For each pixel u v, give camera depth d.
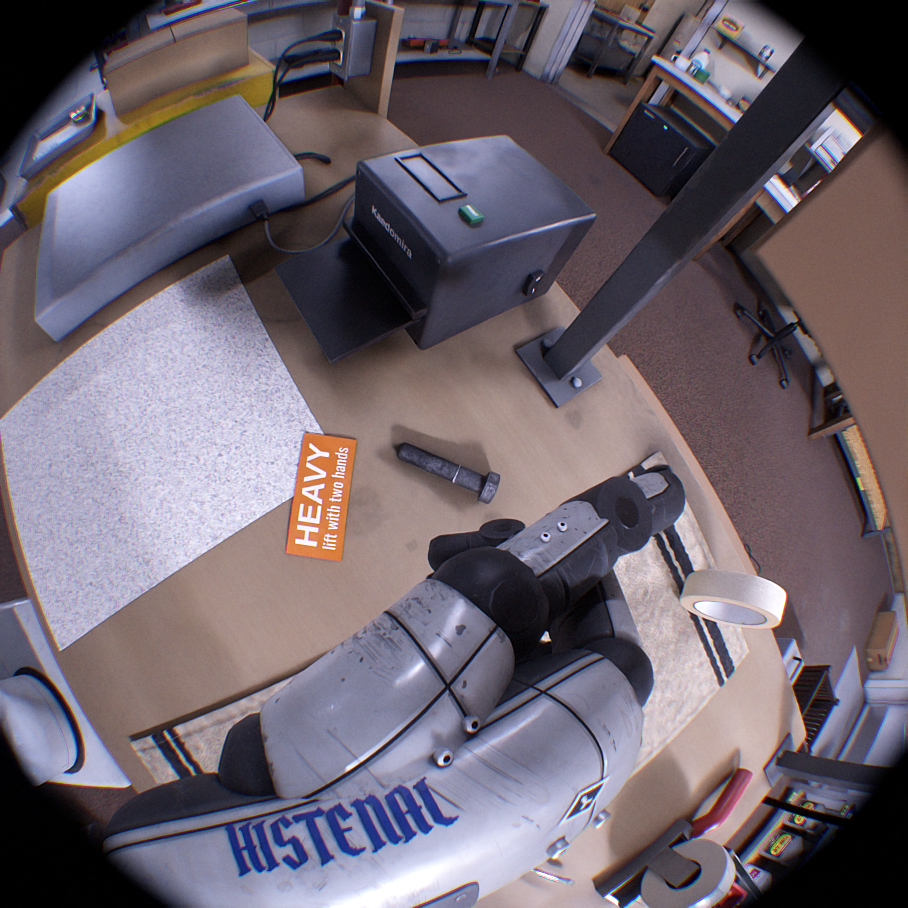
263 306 0.352
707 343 1.741
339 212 0.404
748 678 0.351
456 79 2.117
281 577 0.291
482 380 0.378
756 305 2.018
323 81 1.841
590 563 0.101
